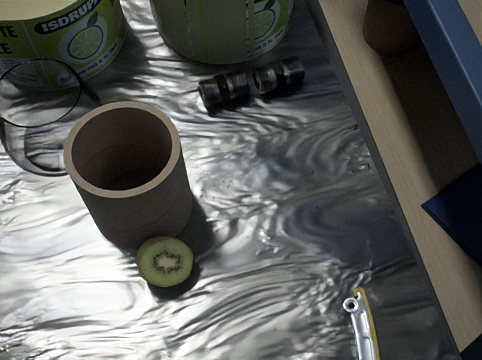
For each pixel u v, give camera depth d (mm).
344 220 609
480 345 628
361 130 654
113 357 555
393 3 945
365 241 599
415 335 558
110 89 683
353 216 611
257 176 632
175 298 578
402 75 1013
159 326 566
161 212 552
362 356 541
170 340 561
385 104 989
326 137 651
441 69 573
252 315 569
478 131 531
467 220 890
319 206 616
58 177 636
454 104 564
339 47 1041
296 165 637
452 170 935
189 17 640
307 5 731
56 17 604
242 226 608
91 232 609
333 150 644
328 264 589
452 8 566
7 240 607
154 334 563
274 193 623
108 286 584
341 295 576
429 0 571
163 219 564
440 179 929
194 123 662
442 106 985
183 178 557
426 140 959
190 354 555
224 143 650
